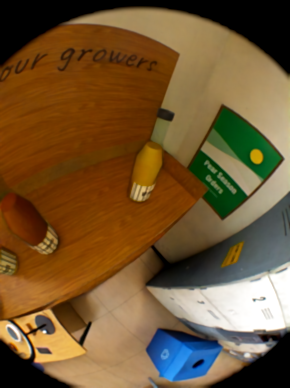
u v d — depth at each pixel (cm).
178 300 75.5
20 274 16.0
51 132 21.7
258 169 42.6
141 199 34.1
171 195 41.1
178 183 45.6
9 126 11.6
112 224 30.7
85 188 34.8
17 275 15.4
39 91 11.5
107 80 19.4
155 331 102.0
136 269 153.2
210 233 86.8
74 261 23.1
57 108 18.0
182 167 42.0
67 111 20.4
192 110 53.2
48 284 18.0
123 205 34.6
